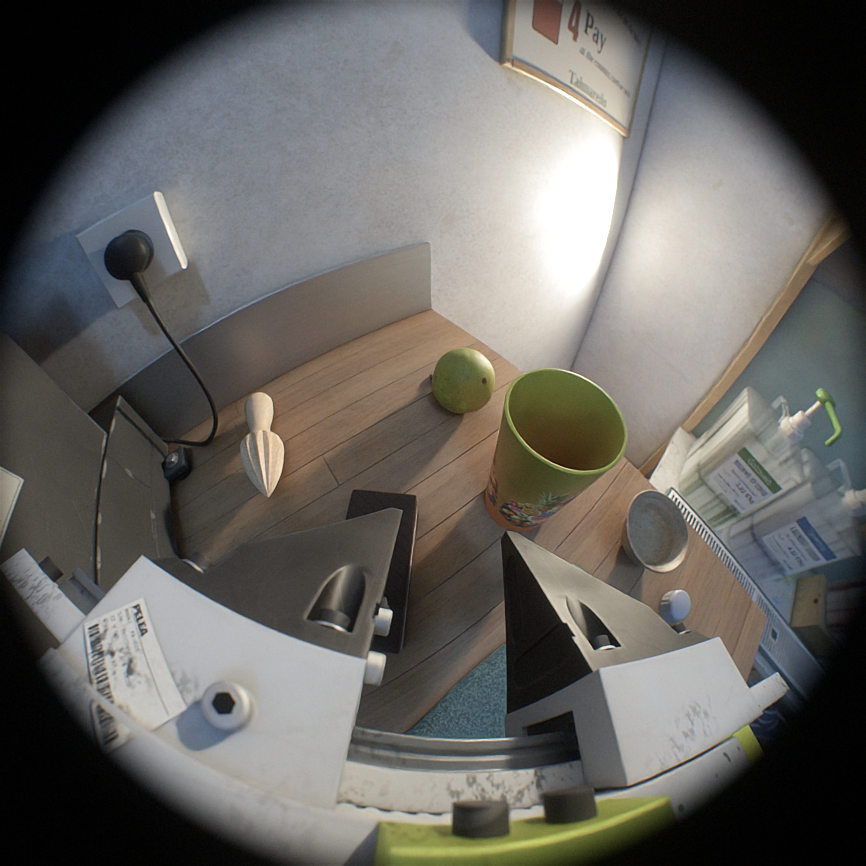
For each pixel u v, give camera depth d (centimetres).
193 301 22.1
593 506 24.7
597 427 17.7
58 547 6.2
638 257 67.1
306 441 29.3
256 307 27.2
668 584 18.8
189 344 23.7
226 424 30.7
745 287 41.4
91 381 16.5
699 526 55.7
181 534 21.5
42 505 6.0
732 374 54.0
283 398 33.2
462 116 22.8
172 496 24.0
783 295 30.6
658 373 83.2
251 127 13.1
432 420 31.0
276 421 31.0
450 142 25.6
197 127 10.0
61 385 13.4
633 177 49.9
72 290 10.5
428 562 22.0
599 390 16.6
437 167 28.0
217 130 11.4
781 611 33.1
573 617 5.0
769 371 43.4
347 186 24.3
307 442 29.2
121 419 17.9
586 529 23.2
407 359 37.3
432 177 29.0
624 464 27.4
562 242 55.0
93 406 17.3
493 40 13.8
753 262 35.7
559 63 17.8
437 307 48.0
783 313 32.5
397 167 25.5
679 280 59.3
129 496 15.4
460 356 26.9
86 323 13.3
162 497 20.9
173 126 8.6
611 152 39.0
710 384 65.7
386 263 34.4
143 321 18.7
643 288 72.1
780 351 38.2
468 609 19.5
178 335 23.0
